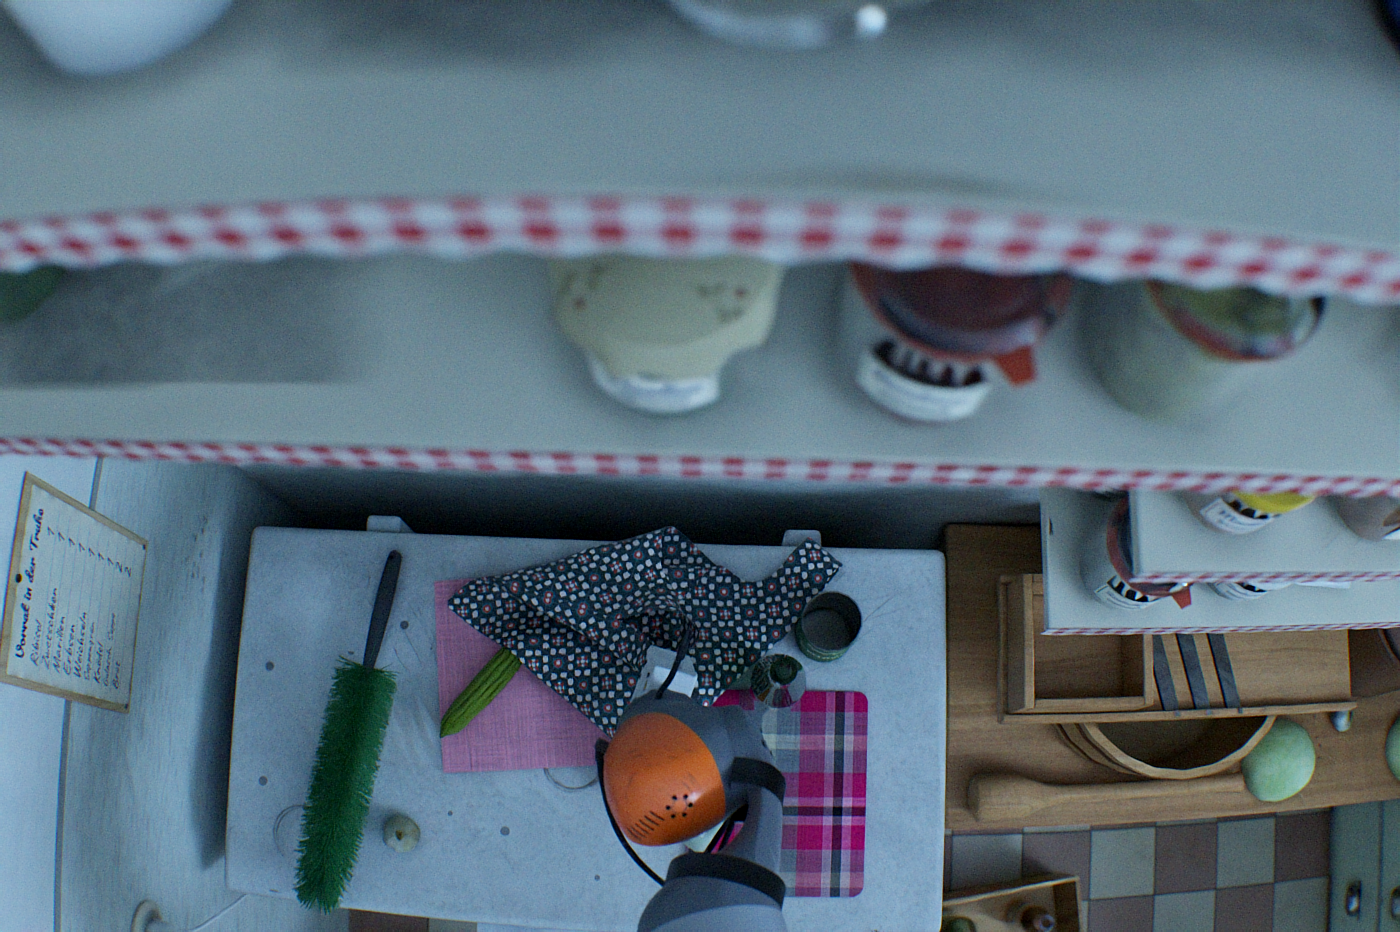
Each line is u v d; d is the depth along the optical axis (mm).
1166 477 648
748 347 560
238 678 1483
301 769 1444
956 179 377
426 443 647
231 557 1600
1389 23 393
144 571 1319
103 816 1179
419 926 2170
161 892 1313
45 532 1074
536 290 674
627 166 379
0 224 383
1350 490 660
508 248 683
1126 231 377
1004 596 1521
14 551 1012
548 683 1441
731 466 658
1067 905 2069
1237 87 390
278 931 1721
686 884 973
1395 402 647
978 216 376
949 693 1692
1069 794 1597
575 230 398
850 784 1429
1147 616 1170
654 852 1411
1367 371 654
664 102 387
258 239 404
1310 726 1656
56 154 390
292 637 1498
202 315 675
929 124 383
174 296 679
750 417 649
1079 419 646
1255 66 394
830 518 1777
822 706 1460
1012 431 644
